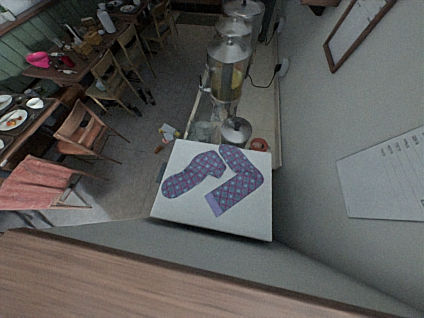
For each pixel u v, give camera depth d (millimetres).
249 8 733
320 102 499
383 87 295
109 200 1571
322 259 382
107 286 164
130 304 157
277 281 202
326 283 232
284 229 611
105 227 307
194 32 3185
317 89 530
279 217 676
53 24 1915
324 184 418
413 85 245
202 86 779
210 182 518
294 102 712
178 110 2150
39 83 1810
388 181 258
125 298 159
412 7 265
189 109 2157
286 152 713
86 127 1405
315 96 536
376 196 273
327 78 482
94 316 153
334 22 492
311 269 295
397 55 278
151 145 1881
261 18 769
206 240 372
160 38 2323
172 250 245
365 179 299
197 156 563
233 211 473
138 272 170
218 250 301
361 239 291
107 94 1699
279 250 430
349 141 356
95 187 1639
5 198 887
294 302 156
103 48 1687
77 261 175
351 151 346
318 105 508
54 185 1126
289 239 559
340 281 256
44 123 1260
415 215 216
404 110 253
